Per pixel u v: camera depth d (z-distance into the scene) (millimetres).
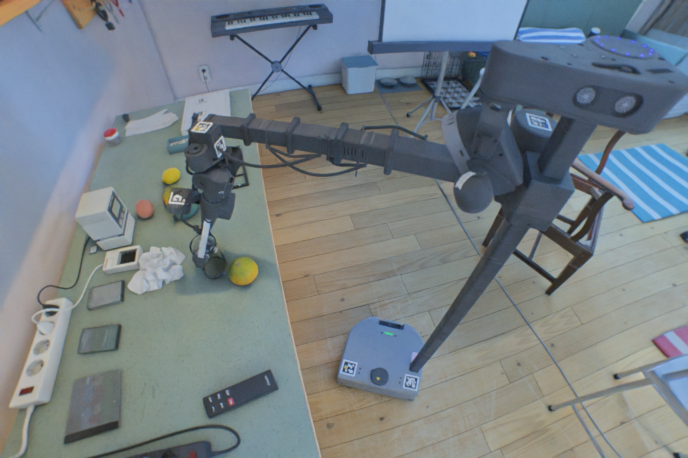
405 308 1632
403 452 1221
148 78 2028
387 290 1693
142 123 1340
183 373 713
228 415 661
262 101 2827
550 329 1550
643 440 1221
